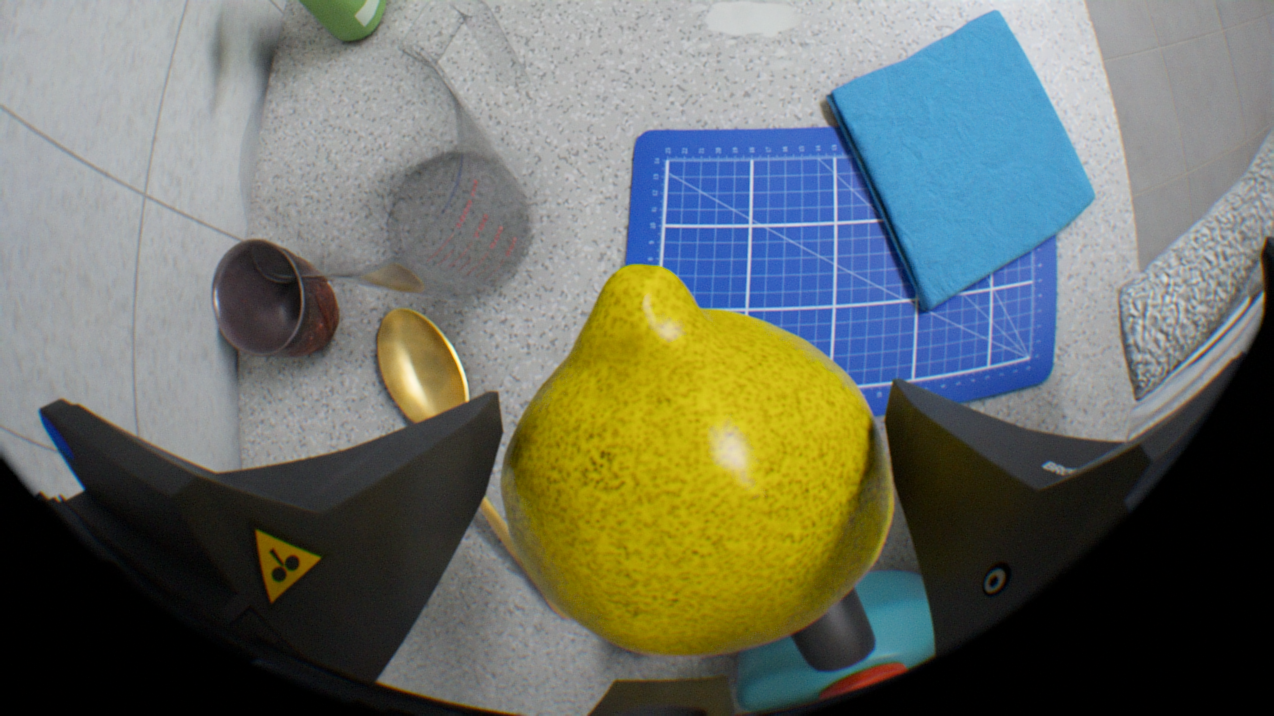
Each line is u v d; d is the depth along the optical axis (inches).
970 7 16.28
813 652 4.59
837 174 14.88
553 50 18.17
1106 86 14.11
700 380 3.66
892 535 9.88
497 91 17.87
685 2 18.12
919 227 13.35
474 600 10.67
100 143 12.45
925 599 6.45
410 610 2.45
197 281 14.91
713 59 17.14
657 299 4.11
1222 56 42.39
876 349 12.57
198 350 14.02
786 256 14.19
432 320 15.01
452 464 3.35
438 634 9.93
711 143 15.94
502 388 13.87
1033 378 10.94
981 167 13.61
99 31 12.96
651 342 3.94
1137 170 41.28
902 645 5.01
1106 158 13.18
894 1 16.87
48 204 10.21
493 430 4.03
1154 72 44.83
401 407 13.30
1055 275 12.11
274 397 14.33
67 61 11.71
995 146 13.76
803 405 3.53
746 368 3.76
